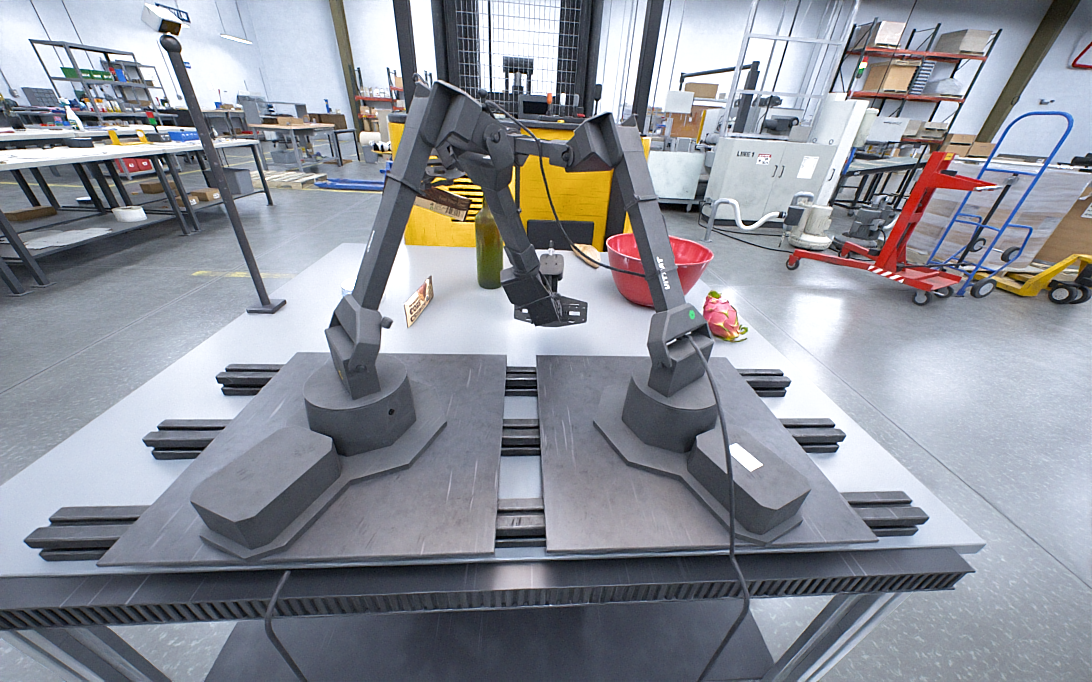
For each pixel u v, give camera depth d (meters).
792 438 0.562
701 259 1.054
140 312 2.523
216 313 2.568
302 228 4.389
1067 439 1.937
